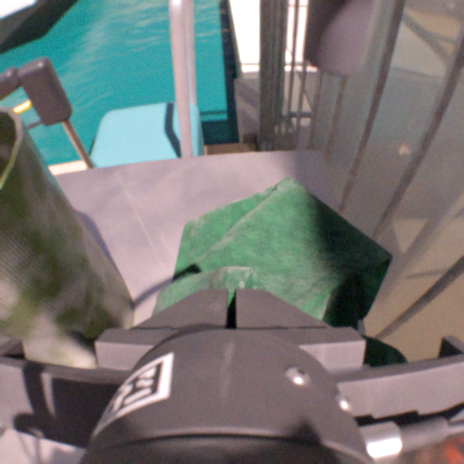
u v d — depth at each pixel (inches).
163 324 4.77
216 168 12.67
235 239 9.90
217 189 12.17
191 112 33.29
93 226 11.60
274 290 9.19
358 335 3.57
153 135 31.32
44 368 3.11
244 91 57.36
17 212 4.35
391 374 3.05
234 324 6.34
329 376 2.79
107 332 3.71
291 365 2.43
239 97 56.46
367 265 9.24
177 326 4.70
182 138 25.37
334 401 2.18
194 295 6.26
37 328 5.72
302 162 12.72
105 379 3.06
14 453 7.49
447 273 7.79
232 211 10.86
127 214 11.79
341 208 17.38
